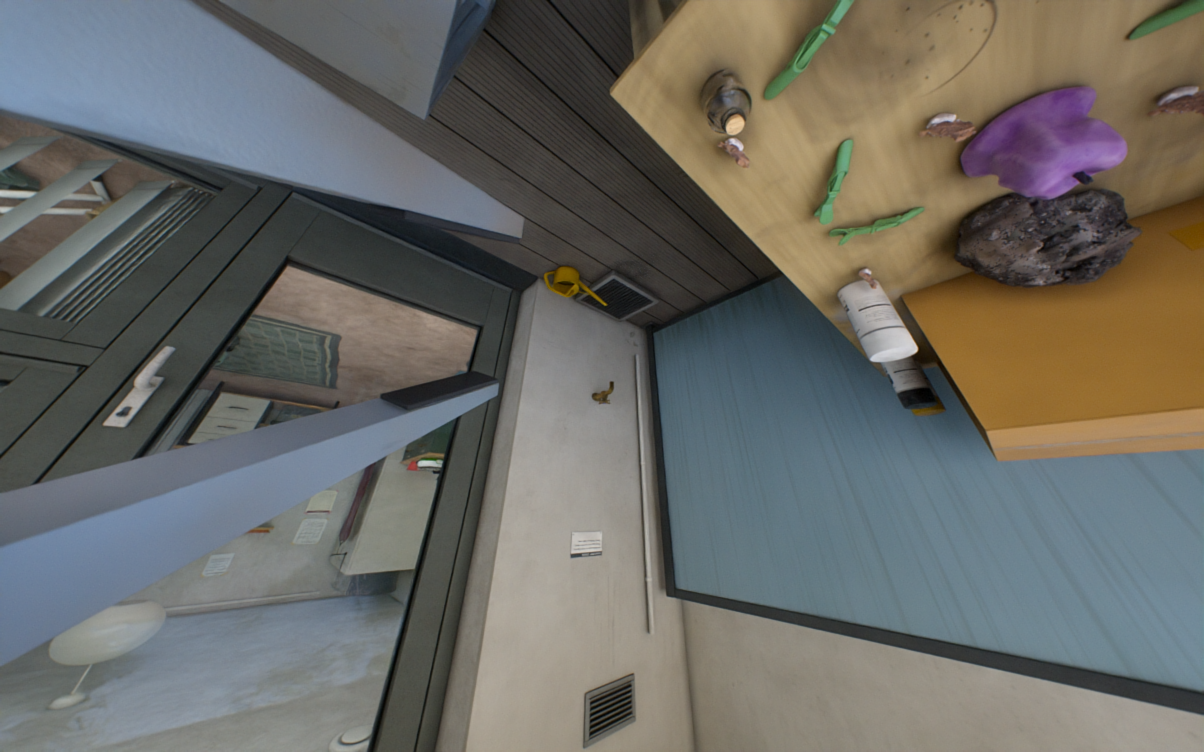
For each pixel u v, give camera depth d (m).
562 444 1.369
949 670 0.881
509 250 1.501
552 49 0.844
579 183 1.189
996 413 0.512
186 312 0.923
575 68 0.880
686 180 1.174
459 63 0.605
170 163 1.031
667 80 0.336
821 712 1.022
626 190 1.214
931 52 0.313
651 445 1.741
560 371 1.523
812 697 1.049
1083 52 0.312
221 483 0.053
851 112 0.361
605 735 1.032
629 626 1.241
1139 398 0.428
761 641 1.196
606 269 1.612
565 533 1.220
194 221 1.006
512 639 0.975
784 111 0.361
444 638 1.003
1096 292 0.485
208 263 0.986
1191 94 0.334
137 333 0.842
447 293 1.489
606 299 1.782
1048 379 0.487
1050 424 0.471
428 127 1.019
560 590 1.125
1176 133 0.378
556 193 1.228
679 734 1.203
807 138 0.387
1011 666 0.737
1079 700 0.741
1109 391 0.446
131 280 0.874
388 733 0.857
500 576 1.020
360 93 0.937
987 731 0.808
